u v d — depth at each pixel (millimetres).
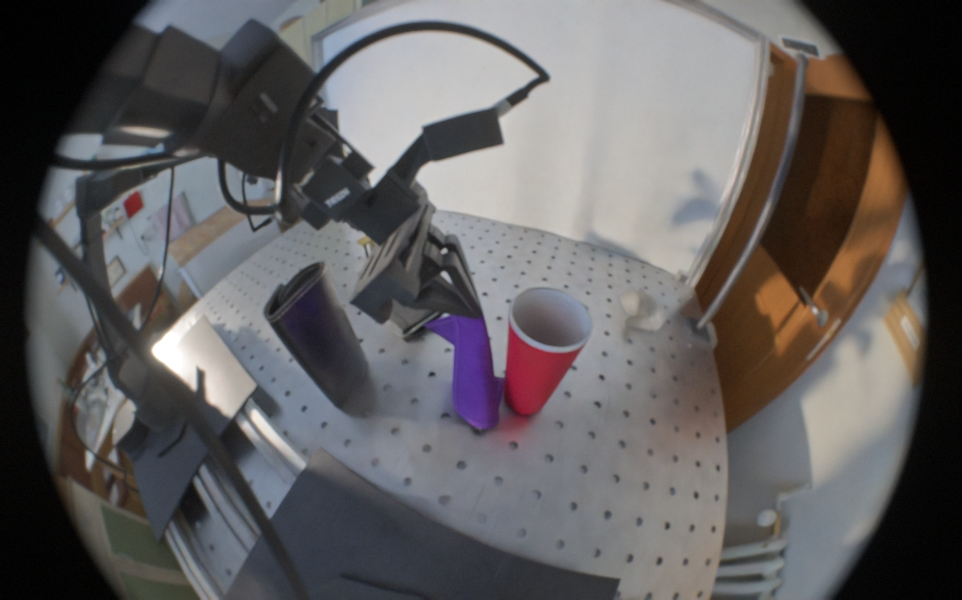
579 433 317
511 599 147
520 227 731
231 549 146
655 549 186
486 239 673
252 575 114
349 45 56
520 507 252
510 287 532
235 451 256
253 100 55
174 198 956
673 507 222
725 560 319
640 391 358
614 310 489
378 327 450
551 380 259
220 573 108
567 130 501
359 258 623
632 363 398
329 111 201
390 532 194
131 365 148
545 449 304
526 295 271
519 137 558
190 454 192
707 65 213
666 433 302
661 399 344
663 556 176
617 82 363
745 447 553
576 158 539
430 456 298
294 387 352
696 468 253
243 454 257
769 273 571
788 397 413
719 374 811
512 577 164
